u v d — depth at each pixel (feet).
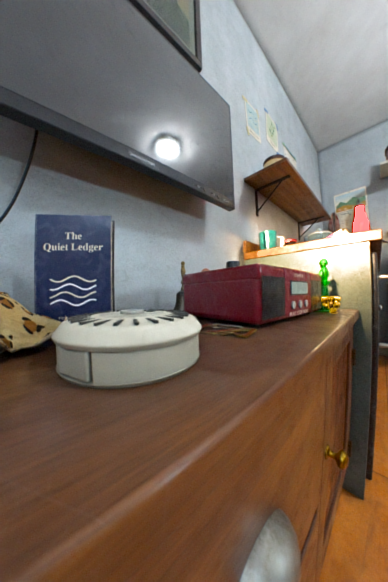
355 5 2.942
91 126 1.060
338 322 1.033
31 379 0.384
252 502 0.366
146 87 1.319
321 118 5.378
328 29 3.307
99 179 1.448
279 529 0.402
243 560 0.343
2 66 0.771
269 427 0.329
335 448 1.249
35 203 1.164
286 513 0.508
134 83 1.250
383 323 5.551
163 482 0.174
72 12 0.962
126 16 1.197
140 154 1.293
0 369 0.431
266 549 0.365
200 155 1.719
